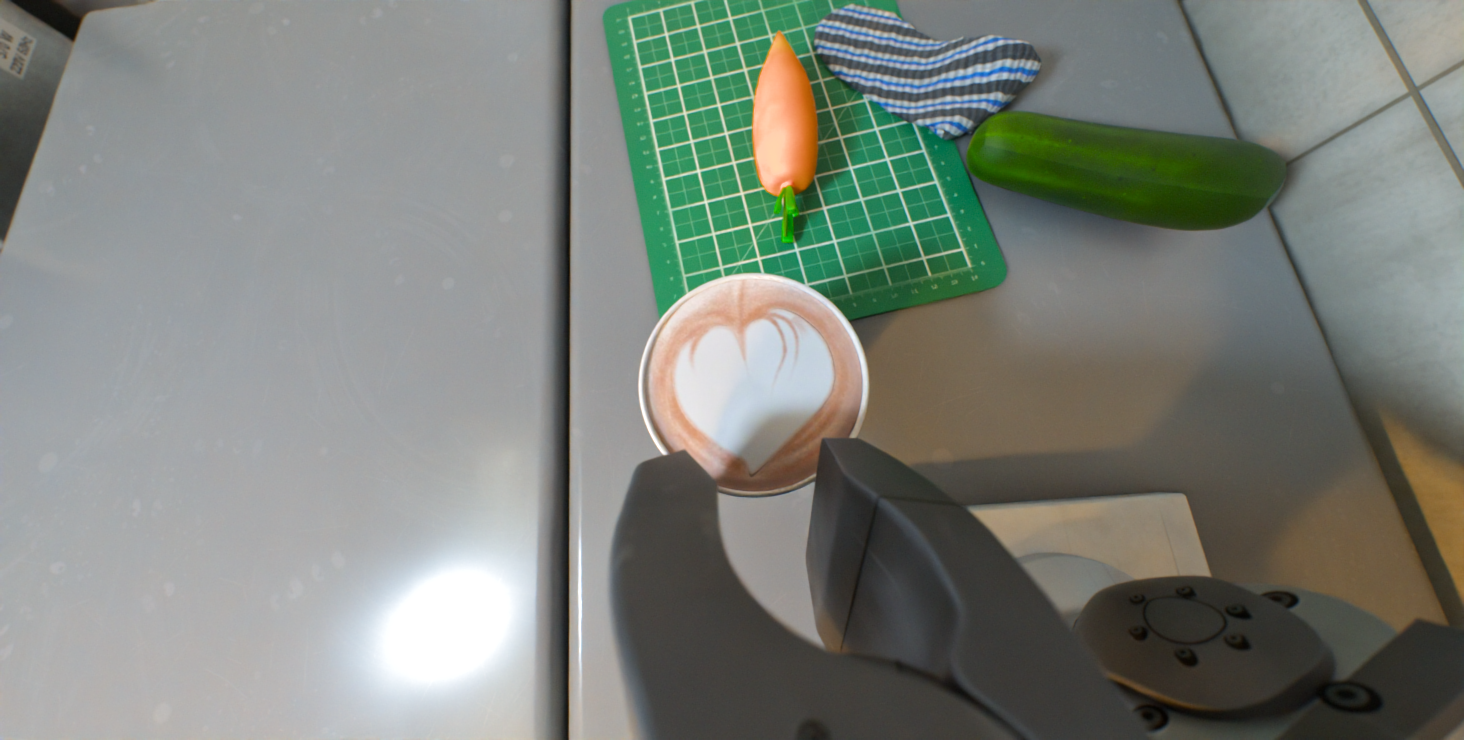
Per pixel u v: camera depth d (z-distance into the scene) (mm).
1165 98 286
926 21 315
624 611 75
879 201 281
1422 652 89
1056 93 293
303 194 321
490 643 239
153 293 310
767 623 73
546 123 320
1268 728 93
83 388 296
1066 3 309
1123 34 300
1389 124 229
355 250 306
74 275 319
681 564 84
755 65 314
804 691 63
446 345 283
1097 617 134
